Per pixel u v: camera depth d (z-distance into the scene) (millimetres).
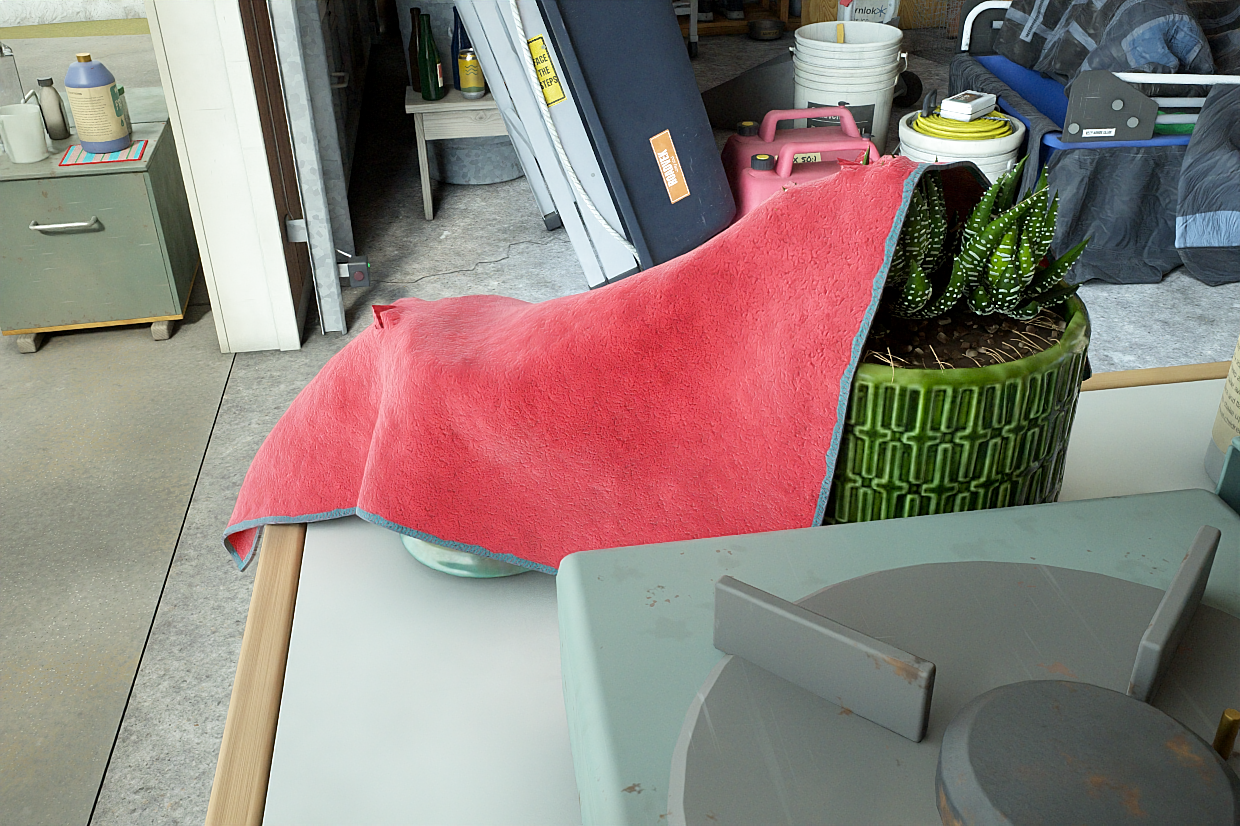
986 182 453
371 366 509
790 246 422
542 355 447
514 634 470
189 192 2392
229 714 435
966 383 398
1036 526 396
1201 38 3066
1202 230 2870
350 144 3680
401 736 423
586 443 452
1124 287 2788
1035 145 2892
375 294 2840
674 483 452
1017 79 3595
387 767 410
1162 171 2852
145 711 1621
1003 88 3191
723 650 342
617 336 438
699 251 434
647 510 460
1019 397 406
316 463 536
